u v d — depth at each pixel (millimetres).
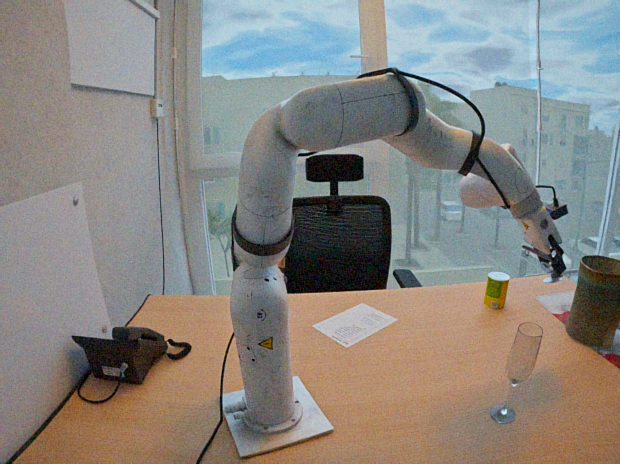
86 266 828
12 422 512
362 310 1088
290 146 528
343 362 840
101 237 1077
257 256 525
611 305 708
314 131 424
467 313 1027
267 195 500
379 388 738
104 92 1045
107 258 1113
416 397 698
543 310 984
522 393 650
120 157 1216
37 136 633
